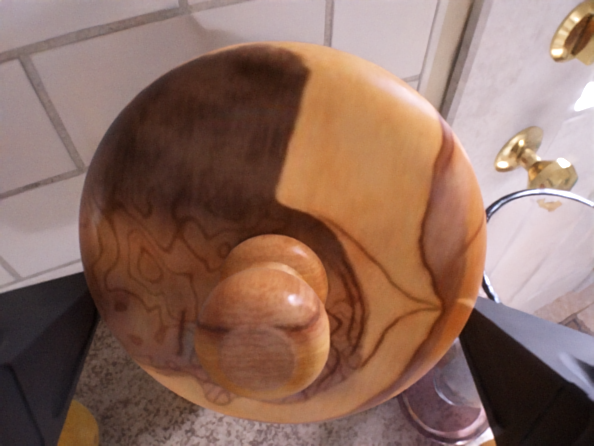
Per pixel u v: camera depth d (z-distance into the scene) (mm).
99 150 80
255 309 58
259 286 59
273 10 209
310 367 61
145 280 85
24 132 201
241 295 59
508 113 385
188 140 75
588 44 324
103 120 216
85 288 94
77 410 267
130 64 200
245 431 294
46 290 90
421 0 239
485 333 100
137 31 189
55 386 79
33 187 229
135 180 78
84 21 176
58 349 79
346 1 221
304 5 213
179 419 298
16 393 64
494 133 402
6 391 61
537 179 403
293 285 62
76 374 88
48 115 201
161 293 86
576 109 440
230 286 61
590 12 310
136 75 205
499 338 94
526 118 405
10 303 81
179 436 291
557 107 414
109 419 297
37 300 84
